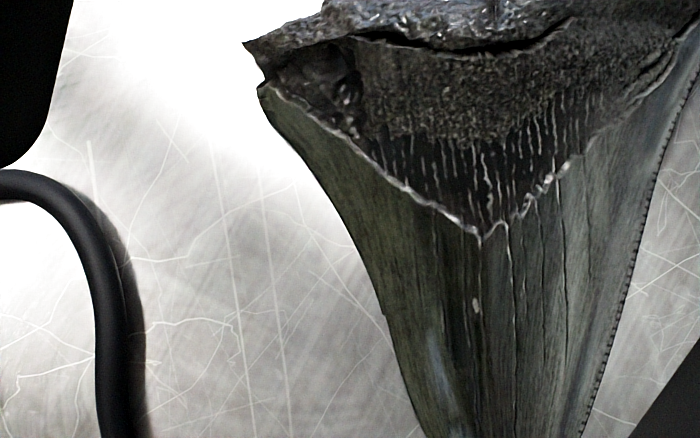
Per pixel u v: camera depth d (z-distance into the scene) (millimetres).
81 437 161
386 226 155
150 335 162
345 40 147
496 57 139
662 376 160
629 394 160
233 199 164
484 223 148
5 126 72
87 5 167
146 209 164
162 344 162
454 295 149
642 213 158
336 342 161
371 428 160
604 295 156
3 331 163
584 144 151
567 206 150
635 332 161
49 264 163
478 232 148
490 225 148
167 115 165
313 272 162
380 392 160
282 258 163
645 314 161
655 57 153
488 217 148
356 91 154
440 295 151
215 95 166
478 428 150
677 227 162
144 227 164
